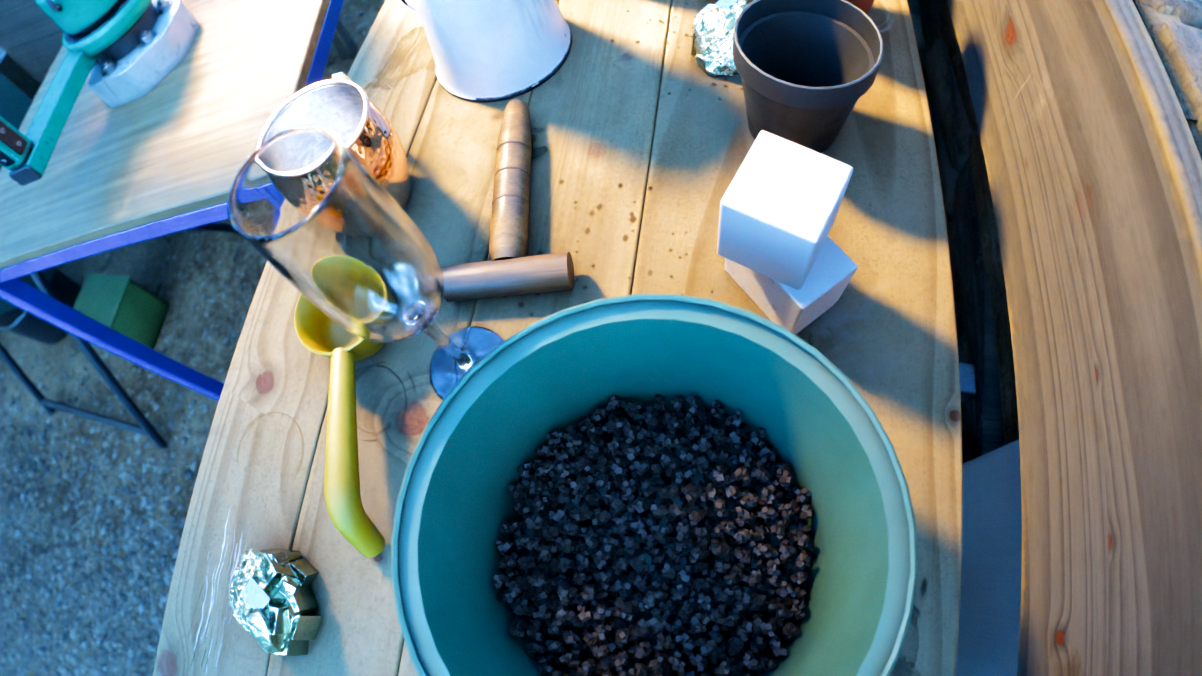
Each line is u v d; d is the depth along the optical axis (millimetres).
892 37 465
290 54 599
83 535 1316
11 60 1431
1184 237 209
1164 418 216
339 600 351
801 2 385
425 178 470
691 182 433
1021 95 372
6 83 873
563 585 311
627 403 349
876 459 247
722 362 305
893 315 373
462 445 289
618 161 449
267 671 339
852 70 393
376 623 343
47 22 1002
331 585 356
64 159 617
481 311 416
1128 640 211
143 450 1389
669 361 320
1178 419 206
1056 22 315
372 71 534
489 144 474
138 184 563
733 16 438
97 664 1172
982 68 439
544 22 456
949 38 785
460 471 293
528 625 326
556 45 482
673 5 511
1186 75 310
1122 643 215
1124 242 256
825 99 348
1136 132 243
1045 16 329
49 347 1590
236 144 555
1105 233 273
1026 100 365
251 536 375
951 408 345
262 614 305
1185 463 198
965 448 720
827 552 294
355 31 1898
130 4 560
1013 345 379
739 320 279
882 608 224
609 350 310
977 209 679
